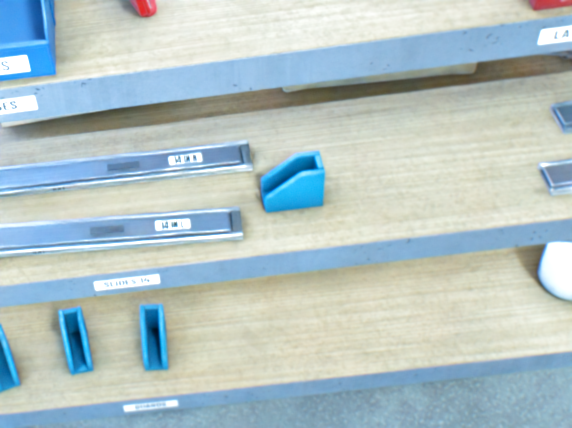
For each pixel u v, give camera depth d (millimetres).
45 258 1336
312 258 1309
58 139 1469
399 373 1564
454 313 1606
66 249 1331
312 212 1329
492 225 1280
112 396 1589
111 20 1085
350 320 1622
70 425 1710
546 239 1306
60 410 1595
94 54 1054
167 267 1306
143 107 1903
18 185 1407
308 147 1400
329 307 1642
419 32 1015
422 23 1022
